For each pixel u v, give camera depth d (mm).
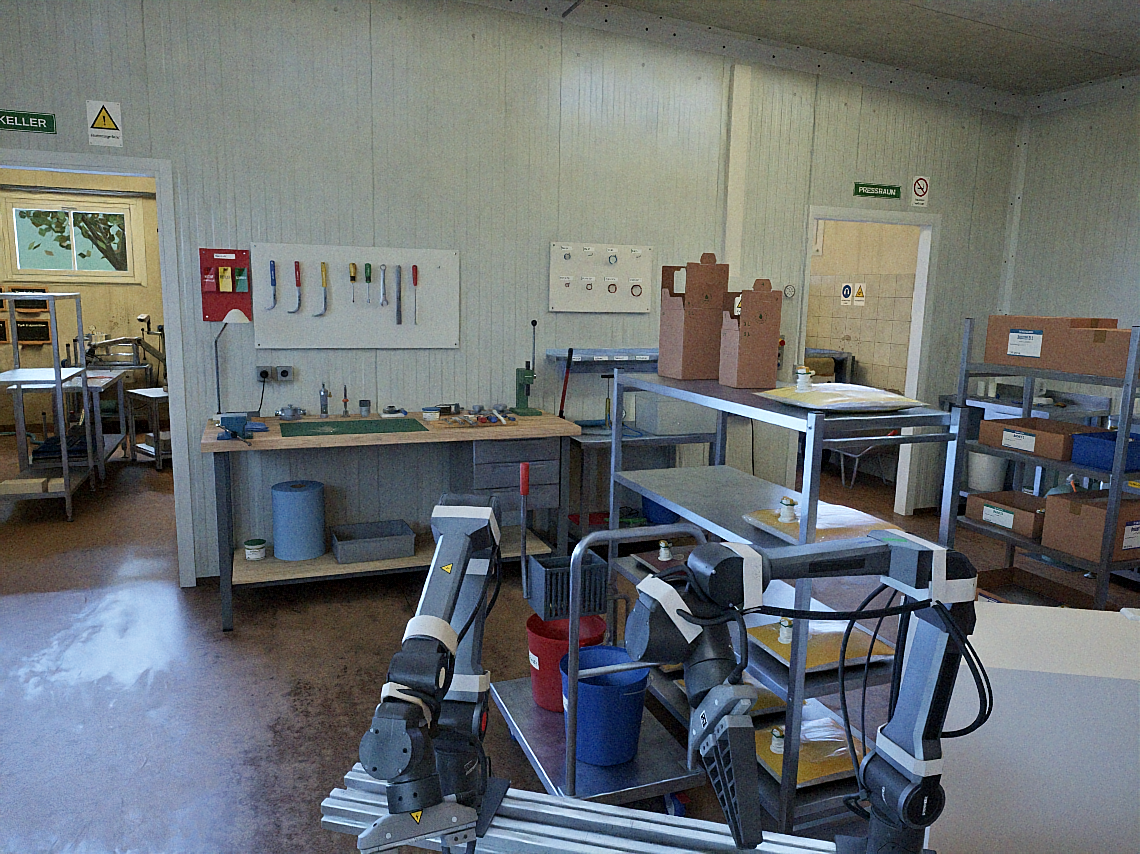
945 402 5885
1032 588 3971
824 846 1077
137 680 3260
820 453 2012
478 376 4661
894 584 959
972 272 5850
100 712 3012
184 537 4230
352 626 3825
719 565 835
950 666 956
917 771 954
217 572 4324
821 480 7093
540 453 4153
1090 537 3250
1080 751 1619
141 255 8588
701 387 2683
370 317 4368
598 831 1130
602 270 4802
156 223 8595
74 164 3787
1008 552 4072
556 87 4546
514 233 4597
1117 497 3118
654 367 5032
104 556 4727
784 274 5286
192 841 2325
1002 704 1629
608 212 4781
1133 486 4474
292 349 4275
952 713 1648
